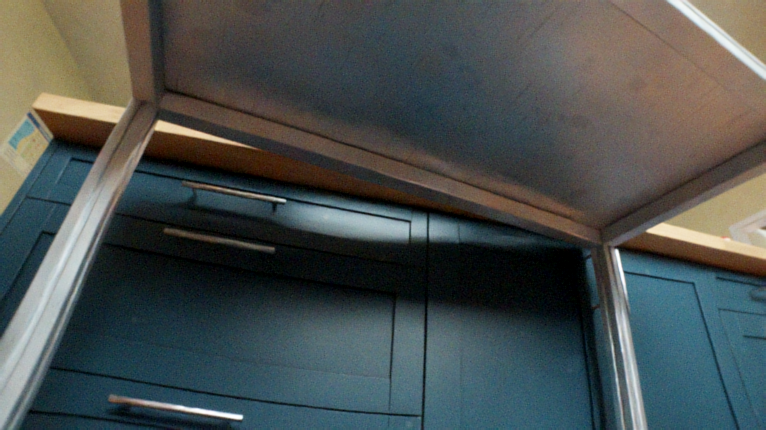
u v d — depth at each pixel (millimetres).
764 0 2415
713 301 988
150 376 568
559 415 724
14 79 2642
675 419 784
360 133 633
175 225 705
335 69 521
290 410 604
